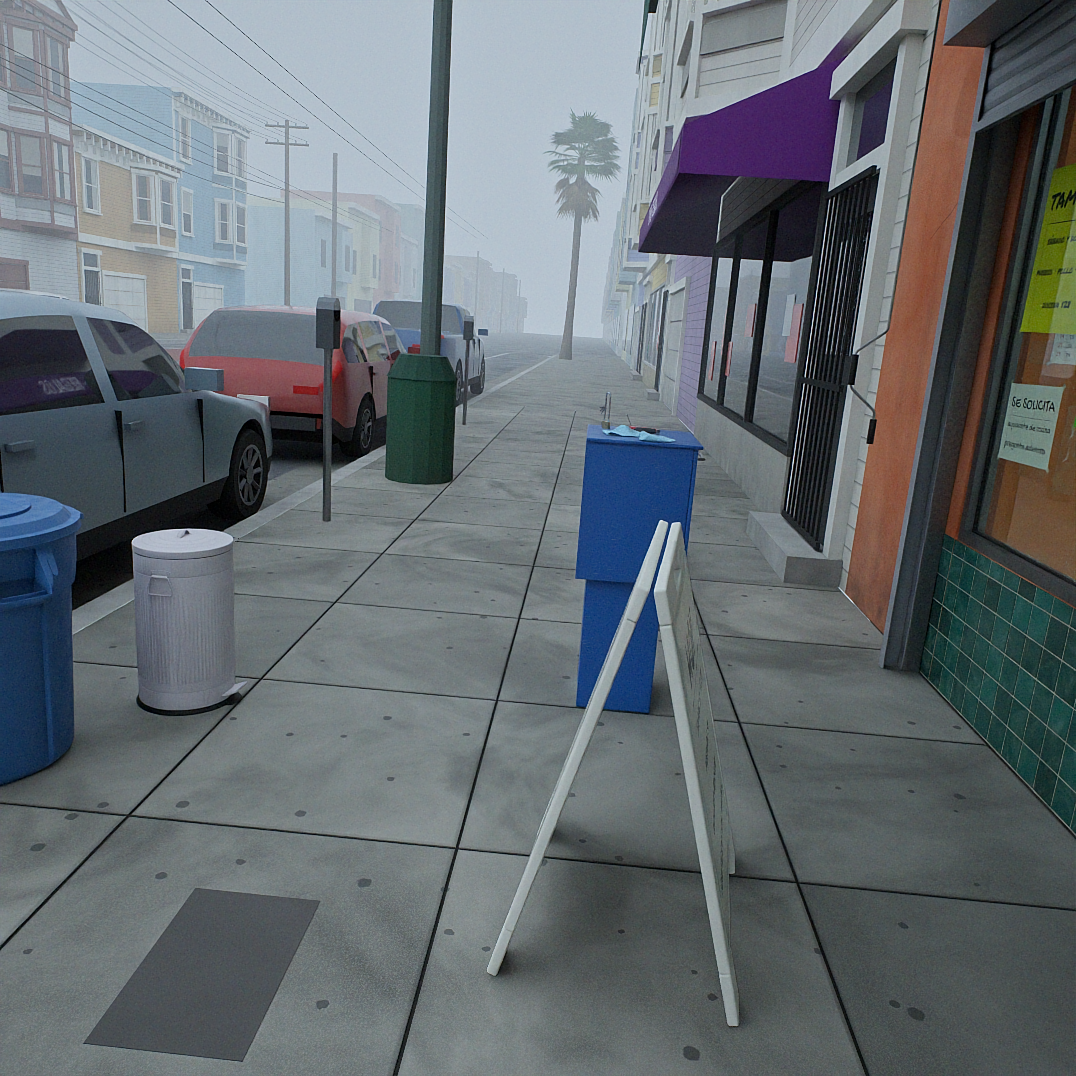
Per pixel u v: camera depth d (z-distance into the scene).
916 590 3.599
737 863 2.241
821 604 4.556
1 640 2.258
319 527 5.441
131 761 2.530
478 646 3.623
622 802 2.495
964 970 1.908
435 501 6.470
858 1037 1.703
